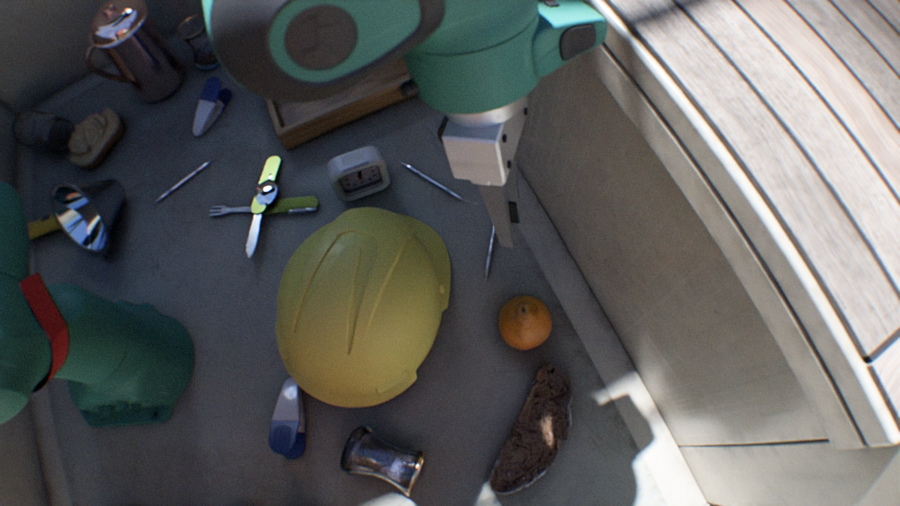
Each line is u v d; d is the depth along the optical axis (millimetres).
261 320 690
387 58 225
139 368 562
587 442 617
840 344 256
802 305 279
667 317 508
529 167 730
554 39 290
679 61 324
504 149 340
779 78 319
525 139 695
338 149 795
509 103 299
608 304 658
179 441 623
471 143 329
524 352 665
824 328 265
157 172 793
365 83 833
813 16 347
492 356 664
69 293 467
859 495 291
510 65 277
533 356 663
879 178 287
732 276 371
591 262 656
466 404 641
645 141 415
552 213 721
